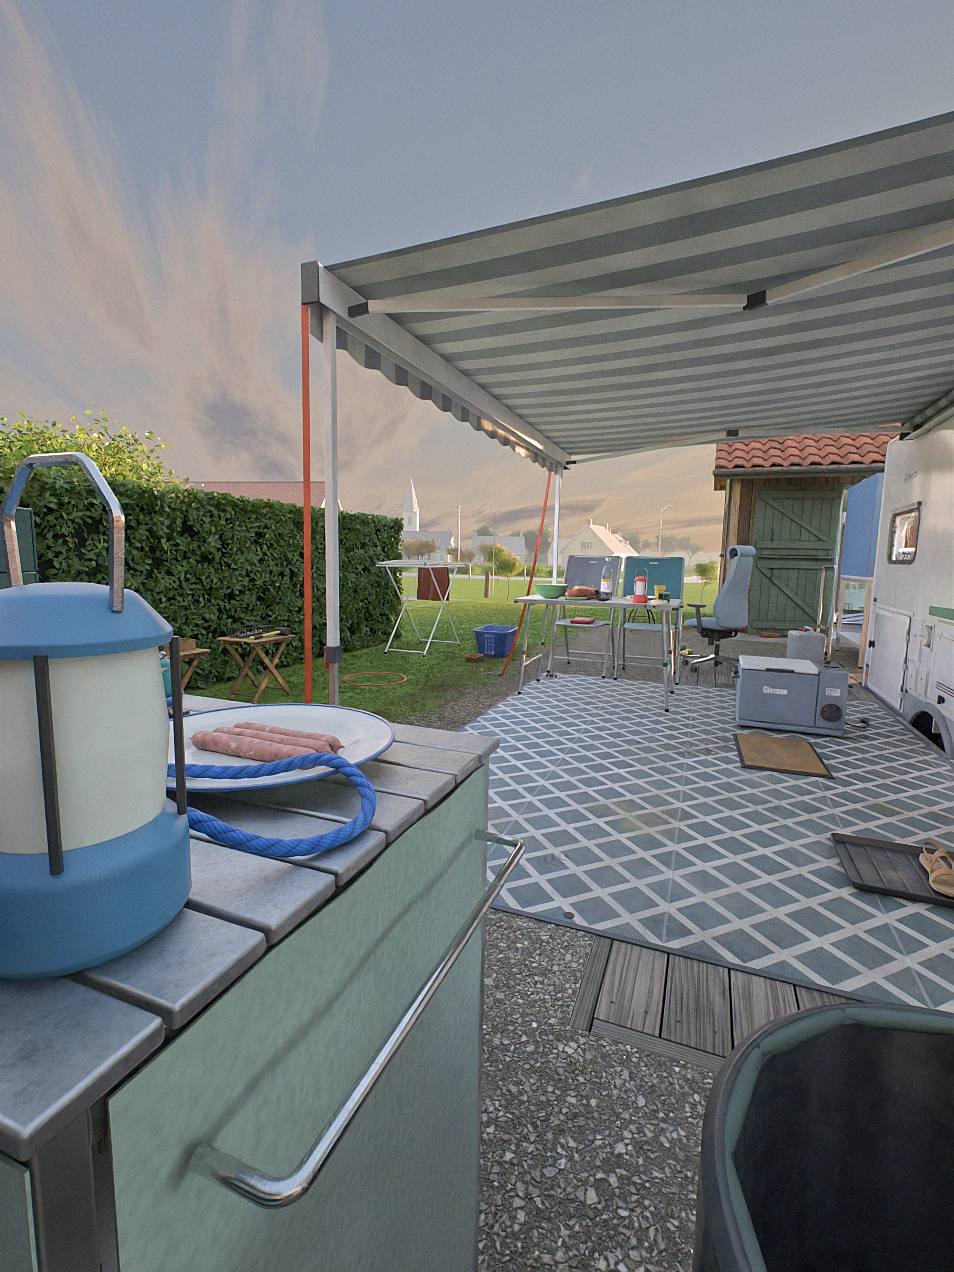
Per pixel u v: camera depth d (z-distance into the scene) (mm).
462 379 2780
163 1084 250
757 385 2967
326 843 375
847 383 2984
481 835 571
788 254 1729
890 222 1584
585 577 5303
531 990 1348
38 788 256
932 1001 1334
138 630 276
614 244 1647
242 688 4311
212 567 4379
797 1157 421
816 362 2646
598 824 2195
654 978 1397
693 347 2416
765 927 1593
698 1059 1171
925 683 3529
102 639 260
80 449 12302
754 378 2831
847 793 2540
